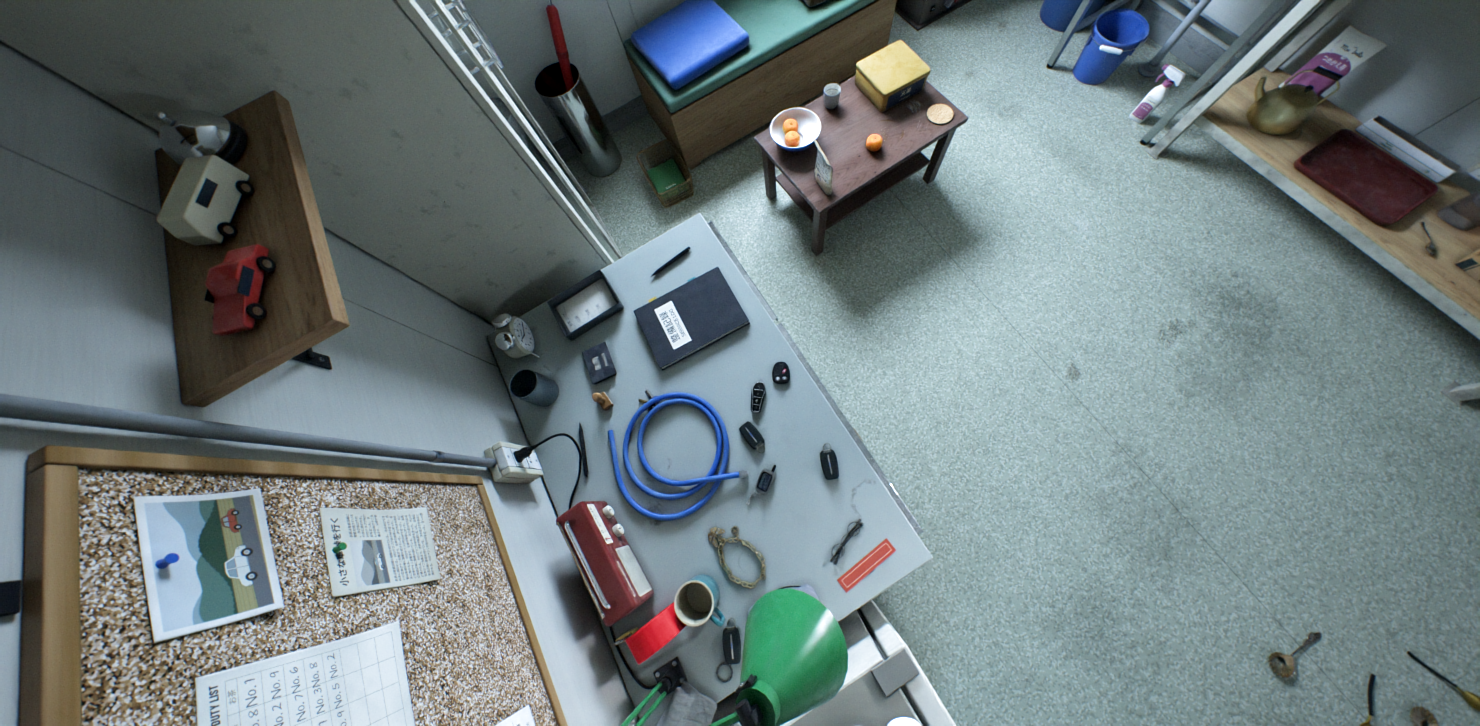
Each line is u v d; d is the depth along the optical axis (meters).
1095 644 1.430
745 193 2.134
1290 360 1.630
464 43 0.996
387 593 0.548
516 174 0.949
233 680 0.378
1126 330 1.730
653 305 1.166
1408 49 1.536
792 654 0.518
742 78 1.890
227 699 0.369
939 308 1.844
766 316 1.139
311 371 0.640
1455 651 1.327
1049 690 1.406
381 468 0.659
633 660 0.927
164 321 0.497
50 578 0.318
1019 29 2.262
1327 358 1.618
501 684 0.628
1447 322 1.611
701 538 0.988
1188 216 1.848
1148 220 1.862
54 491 0.342
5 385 0.361
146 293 0.496
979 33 2.283
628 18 1.925
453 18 1.032
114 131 0.565
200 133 0.542
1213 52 1.977
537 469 0.993
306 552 0.488
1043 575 1.506
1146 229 1.851
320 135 0.715
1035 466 1.615
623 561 0.914
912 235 1.964
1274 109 1.649
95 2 0.506
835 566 0.940
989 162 2.036
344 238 0.870
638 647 0.839
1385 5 1.531
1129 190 1.914
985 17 2.312
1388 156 1.603
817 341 1.858
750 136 2.240
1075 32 2.216
